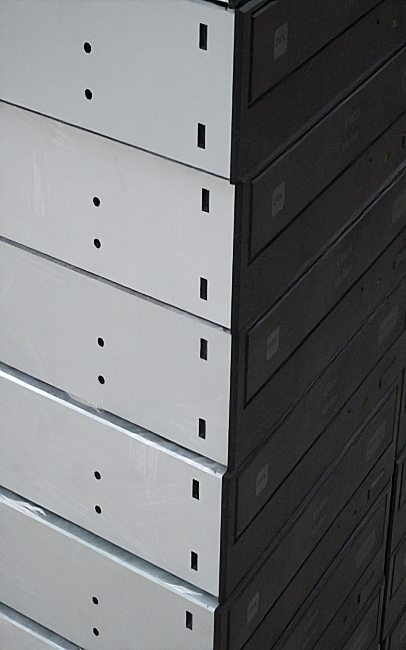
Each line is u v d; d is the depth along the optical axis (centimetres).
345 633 55.4
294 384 44.4
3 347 45.7
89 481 45.3
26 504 47.5
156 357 41.9
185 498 43.0
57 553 47.0
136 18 37.0
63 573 47.2
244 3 35.4
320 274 44.0
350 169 44.2
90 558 46.1
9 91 40.6
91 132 39.9
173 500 43.4
